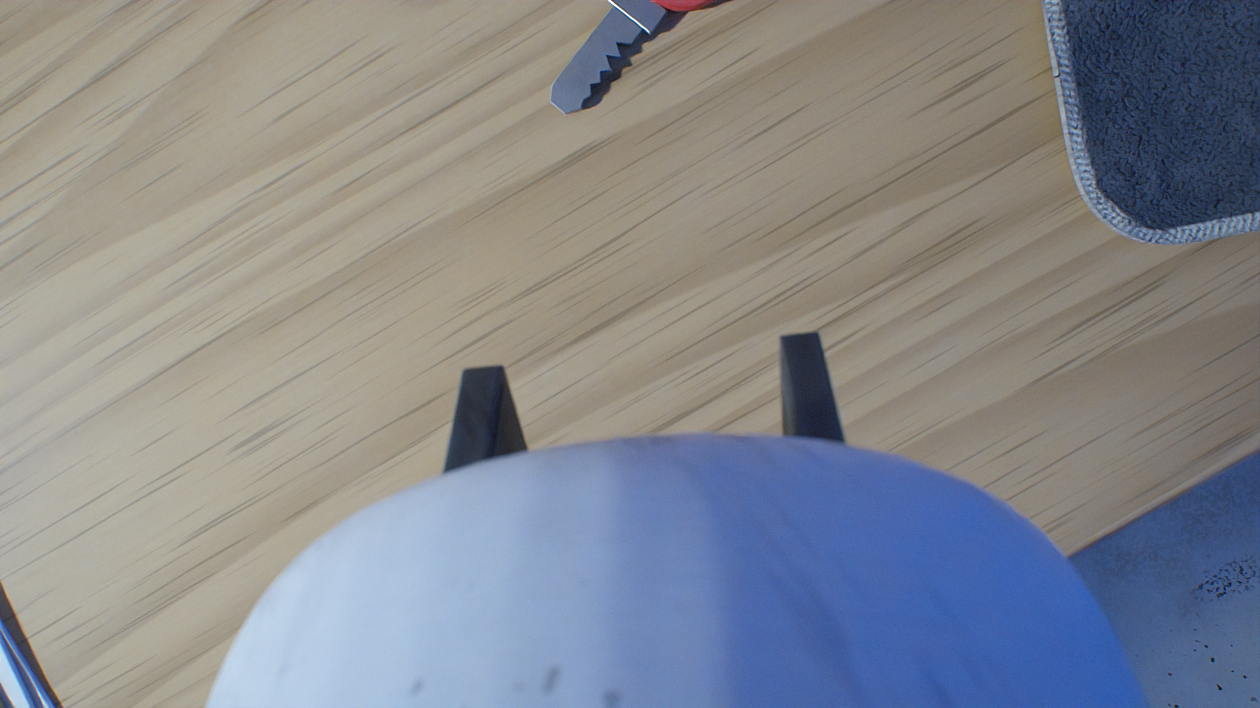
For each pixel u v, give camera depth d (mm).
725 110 201
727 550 60
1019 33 196
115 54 210
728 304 201
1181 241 193
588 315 203
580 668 54
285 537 209
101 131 210
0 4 212
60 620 213
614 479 66
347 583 66
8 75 212
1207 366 195
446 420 206
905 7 198
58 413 212
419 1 205
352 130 206
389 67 206
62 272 212
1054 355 197
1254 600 304
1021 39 196
